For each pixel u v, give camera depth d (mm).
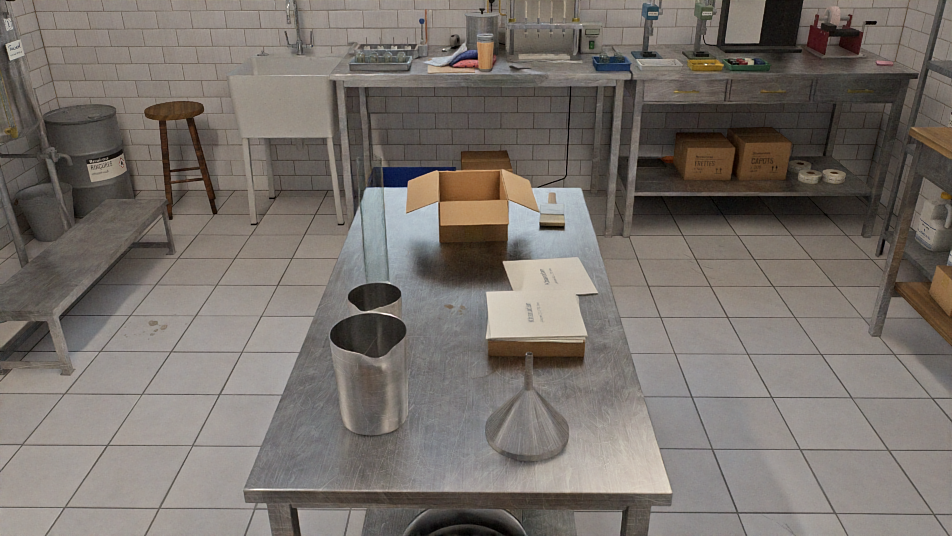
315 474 1286
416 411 1439
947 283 2964
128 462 2602
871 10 4372
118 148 4506
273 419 1420
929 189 4143
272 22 4459
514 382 1520
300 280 3794
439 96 4636
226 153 4818
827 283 3730
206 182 4482
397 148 4784
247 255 4055
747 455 2613
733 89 3857
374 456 1326
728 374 3045
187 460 2609
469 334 1684
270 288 3722
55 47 4545
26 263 3635
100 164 4420
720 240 4187
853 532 2301
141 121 4735
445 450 1339
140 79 4620
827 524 2330
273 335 3332
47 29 4500
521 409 1325
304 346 1644
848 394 2921
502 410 1355
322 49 4522
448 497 1254
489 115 4681
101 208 3858
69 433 2742
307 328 3383
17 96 3439
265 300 3613
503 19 4429
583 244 2100
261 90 4035
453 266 1984
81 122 4279
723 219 4447
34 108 3557
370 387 1323
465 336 1676
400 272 1955
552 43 4231
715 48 4368
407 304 1806
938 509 2383
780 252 4046
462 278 1923
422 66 3986
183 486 2496
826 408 2844
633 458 1317
